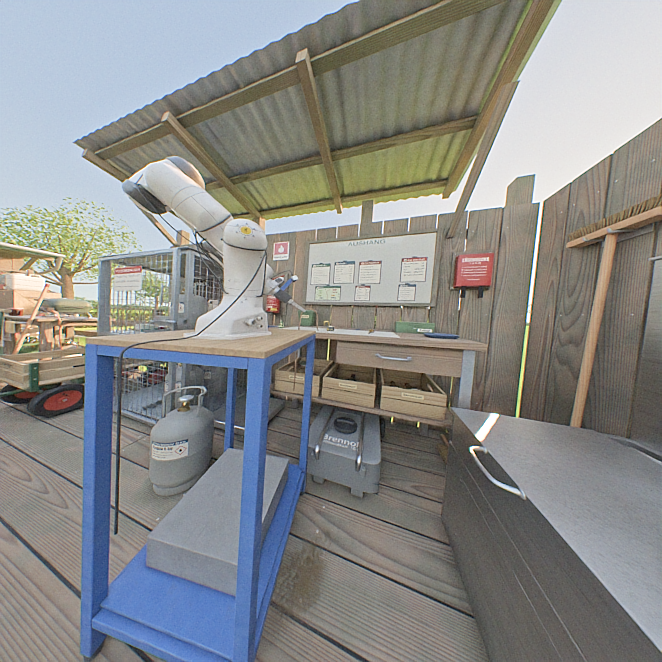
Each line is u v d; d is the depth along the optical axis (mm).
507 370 1096
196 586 410
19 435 1018
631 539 266
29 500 681
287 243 1537
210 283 1777
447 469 658
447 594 487
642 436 499
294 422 1244
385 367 783
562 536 266
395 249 1264
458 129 933
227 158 1214
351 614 448
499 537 393
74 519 626
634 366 621
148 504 683
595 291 698
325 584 497
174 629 354
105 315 1270
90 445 354
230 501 525
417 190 1322
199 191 444
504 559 373
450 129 936
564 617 262
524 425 555
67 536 579
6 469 805
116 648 391
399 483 812
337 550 570
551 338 917
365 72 777
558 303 895
